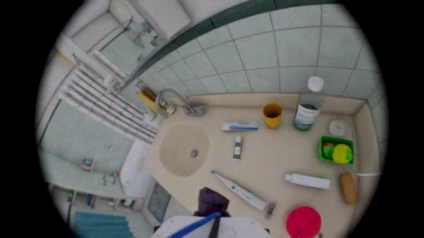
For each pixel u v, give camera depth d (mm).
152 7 143
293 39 179
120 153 1812
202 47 307
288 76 276
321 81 167
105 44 228
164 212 1260
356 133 200
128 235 788
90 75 831
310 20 123
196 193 407
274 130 383
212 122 562
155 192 1540
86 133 1258
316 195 208
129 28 165
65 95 632
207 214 131
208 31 246
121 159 1828
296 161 291
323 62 180
